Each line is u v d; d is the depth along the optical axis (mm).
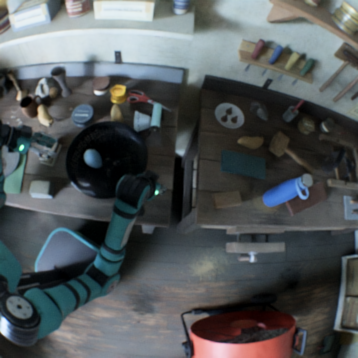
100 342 1310
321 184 967
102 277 572
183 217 1548
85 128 784
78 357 1218
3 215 1473
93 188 781
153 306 1480
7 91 860
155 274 1561
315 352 1455
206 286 1585
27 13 429
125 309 1440
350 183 993
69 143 837
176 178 1817
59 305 388
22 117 838
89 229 1586
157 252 1616
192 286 1571
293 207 903
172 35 544
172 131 922
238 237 916
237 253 1701
